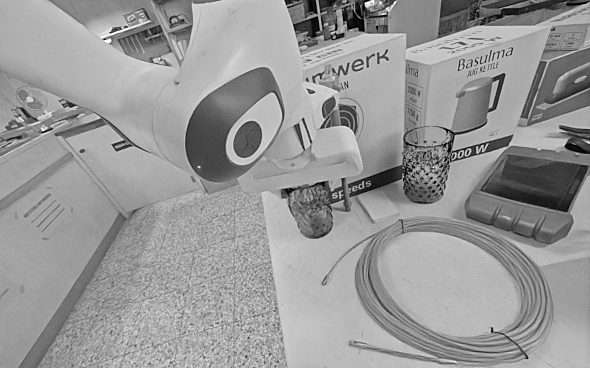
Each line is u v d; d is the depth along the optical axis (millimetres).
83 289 1715
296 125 279
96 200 2072
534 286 320
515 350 276
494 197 418
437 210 476
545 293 312
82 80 204
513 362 275
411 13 3074
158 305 1436
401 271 400
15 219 1444
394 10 3029
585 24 496
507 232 403
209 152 191
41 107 3456
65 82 196
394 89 454
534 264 338
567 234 357
